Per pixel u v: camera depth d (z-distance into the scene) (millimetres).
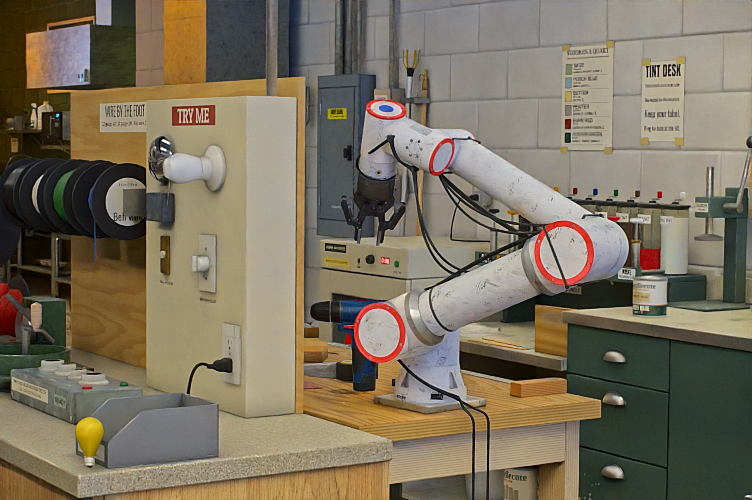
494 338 5597
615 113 5844
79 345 3984
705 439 4535
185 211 3187
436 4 6805
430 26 6848
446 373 3118
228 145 3019
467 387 3408
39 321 3270
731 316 4917
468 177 3068
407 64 6892
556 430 3233
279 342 3021
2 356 3247
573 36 6037
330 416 3026
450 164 3079
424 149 2992
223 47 7547
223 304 3055
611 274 2876
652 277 4926
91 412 2917
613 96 5855
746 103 5286
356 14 7360
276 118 2989
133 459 2539
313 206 7741
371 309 3003
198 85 3373
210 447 2614
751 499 1925
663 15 5613
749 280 5271
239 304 2998
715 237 5140
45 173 3628
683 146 5545
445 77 6761
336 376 3478
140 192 3368
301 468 2691
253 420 2974
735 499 4441
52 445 2708
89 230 3474
